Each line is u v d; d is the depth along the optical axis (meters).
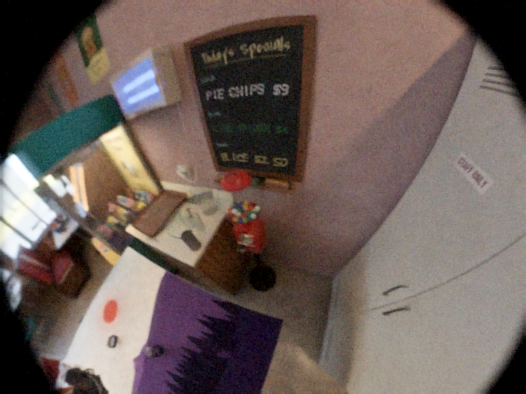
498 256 0.123
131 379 0.334
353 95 0.388
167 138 0.758
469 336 0.128
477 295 0.150
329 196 0.768
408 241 0.487
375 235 0.811
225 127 0.621
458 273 0.224
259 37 0.305
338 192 0.729
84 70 0.353
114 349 0.407
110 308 0.549
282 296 1.444
